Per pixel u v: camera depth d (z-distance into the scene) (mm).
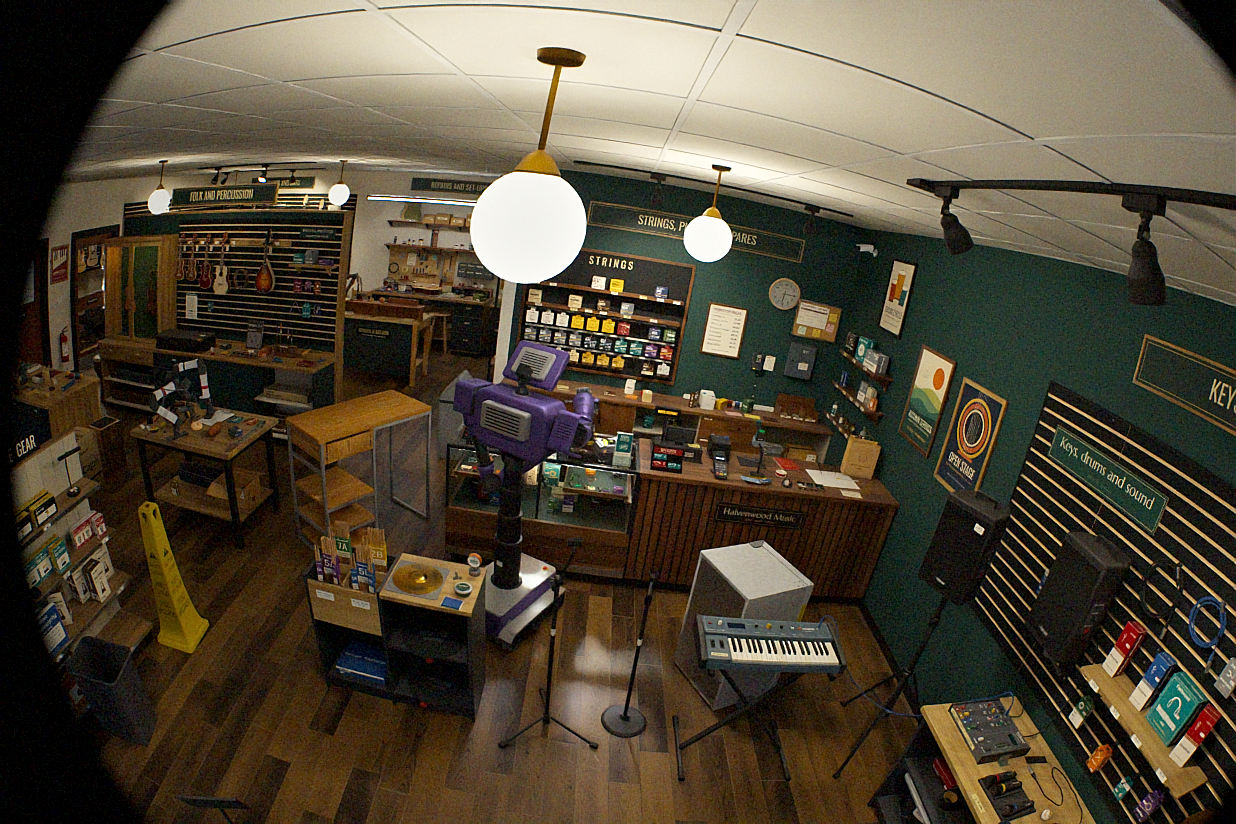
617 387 5804
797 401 5964
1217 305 1526
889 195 2465
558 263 1180
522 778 2502
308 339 5202
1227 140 428
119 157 2519
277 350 5030
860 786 2739
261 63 989
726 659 2486
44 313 4261
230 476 3294
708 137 1990
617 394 5593
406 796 2193
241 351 4825
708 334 5670
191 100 1256
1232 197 585
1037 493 2641
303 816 1853
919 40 636
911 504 4000
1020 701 2408
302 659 2786
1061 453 2484
